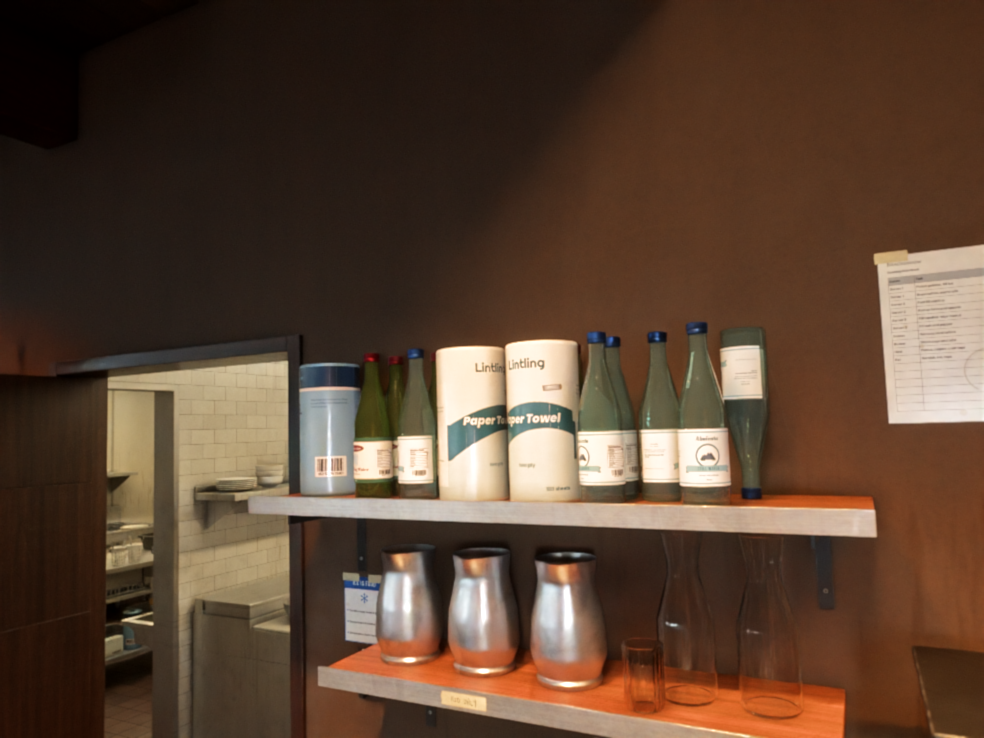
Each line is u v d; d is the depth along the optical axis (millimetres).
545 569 1247
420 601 1383
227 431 3995
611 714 1098
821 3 1267
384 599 1394
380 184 1696
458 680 1287
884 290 1197
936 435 1153
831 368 1229
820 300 1242
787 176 1278
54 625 2139
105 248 2163
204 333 1945
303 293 1789
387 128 1696
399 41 1693
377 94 1715
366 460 1387
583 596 1236
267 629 3486
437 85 1636
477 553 1422
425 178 1638
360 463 1391
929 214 1174
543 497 1204
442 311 1598
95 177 2204
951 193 1161
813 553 1226
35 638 2090
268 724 3433
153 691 3649
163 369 2156
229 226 1923
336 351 1731
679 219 1363
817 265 1247
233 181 1925
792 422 1253
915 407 1167
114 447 8060
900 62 1205
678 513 1068
